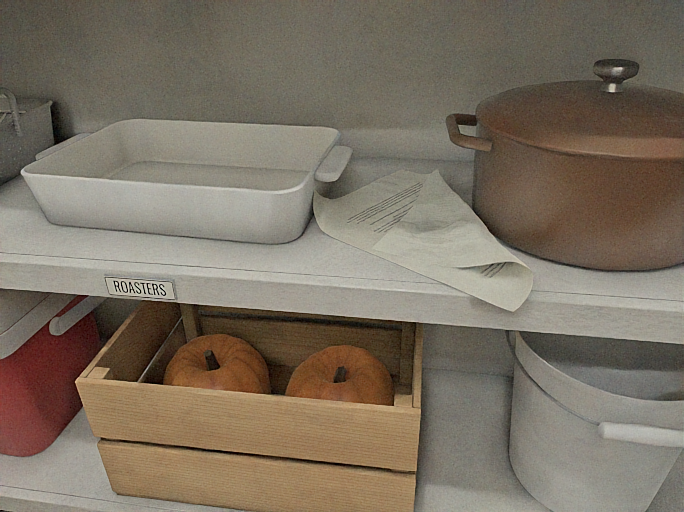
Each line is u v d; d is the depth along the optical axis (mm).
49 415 840
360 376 762
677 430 578
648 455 632
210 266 539
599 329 483
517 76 727
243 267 536
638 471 649
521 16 691
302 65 766
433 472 797
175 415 666
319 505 712
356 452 652
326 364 803
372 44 737
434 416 892
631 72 519
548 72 719
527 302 481
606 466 650
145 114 841
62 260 556
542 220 513
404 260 541
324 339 947
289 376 969
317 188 619
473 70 732
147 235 600
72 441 860
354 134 803
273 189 691
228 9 745
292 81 779
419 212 635
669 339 476
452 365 984
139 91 824
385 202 665
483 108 574
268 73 779
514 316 490
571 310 478
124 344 757
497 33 706
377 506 696
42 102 836
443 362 984
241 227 568
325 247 569
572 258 514
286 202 544
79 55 812
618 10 671
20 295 757
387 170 763
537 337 806
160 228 592
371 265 535
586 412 620
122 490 759
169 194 562
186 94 814
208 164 776
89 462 824
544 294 486
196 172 750
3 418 788
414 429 619
